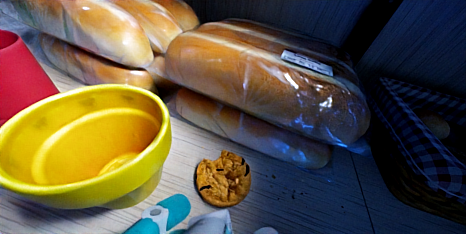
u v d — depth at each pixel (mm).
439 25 326
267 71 155
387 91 279
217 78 176
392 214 210
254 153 241
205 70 178
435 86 395
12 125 107
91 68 237
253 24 250
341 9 352
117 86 151
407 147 220
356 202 214
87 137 157
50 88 210
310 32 395
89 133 158
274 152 224
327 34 388
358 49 369
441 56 356
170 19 248
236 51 166
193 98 225
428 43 348
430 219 215
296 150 207
